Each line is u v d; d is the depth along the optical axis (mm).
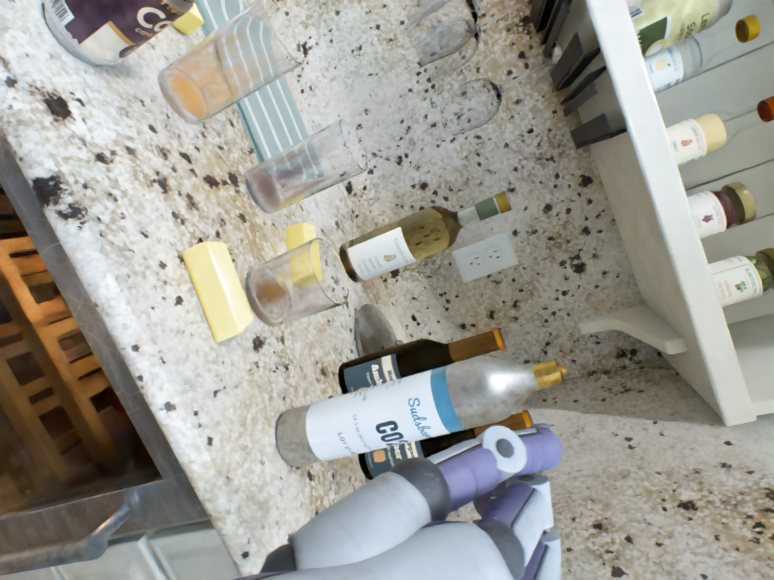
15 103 312
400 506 133
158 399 342
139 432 421
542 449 171
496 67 767
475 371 372
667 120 732
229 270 410
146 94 442
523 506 155
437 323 920
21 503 552
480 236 850
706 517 478
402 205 874
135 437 615
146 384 341
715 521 469
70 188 326
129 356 337
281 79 783
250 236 525
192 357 377
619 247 790
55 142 328
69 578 526
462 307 896
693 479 531
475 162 817
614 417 703
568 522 545
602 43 513
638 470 579
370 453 568
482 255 853
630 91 517
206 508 359
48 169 318
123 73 422
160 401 343
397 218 884
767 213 728
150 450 424
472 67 777
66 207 322
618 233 784
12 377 571
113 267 336
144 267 363
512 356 895
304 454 426
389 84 821
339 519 127
